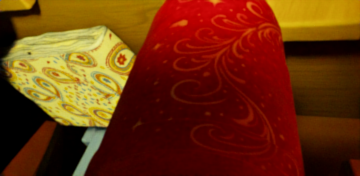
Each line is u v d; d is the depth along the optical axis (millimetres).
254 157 147
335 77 447
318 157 333
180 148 145
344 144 325
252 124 158
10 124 3557
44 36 569
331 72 443
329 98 475
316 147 334
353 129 328
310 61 442
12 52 593
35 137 152
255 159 147
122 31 510
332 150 328
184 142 146
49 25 552
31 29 573
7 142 3911
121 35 516
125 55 514
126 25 499
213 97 162
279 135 163
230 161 141
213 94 163
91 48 498
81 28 533
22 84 623
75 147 3453
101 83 548
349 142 324
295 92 486
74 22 529
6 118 3489
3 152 4164
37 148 148
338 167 326
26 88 629
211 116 155
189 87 165
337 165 326
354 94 456
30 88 625
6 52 600
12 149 4009
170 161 139
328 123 340
